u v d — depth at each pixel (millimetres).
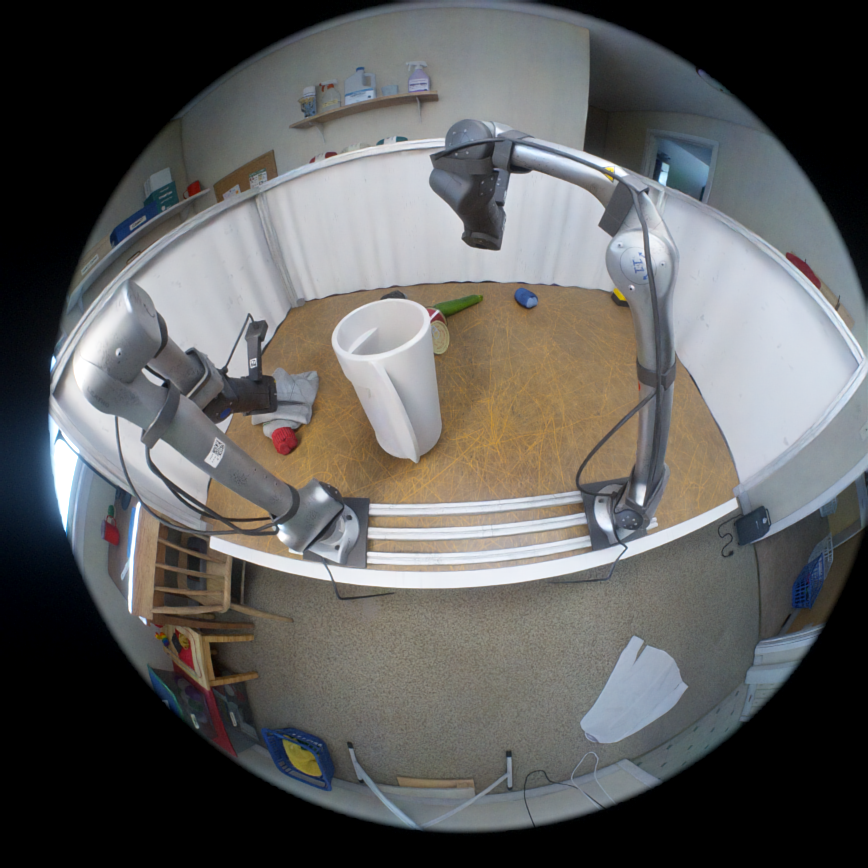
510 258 890
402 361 301
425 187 647
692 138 608
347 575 399
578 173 153
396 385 325
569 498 470
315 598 905
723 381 551
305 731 390
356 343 364
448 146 191
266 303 752
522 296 831
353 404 620
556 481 512
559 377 676
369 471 522
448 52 314
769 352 350
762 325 355
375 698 632
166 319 302
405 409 368
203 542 580
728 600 723
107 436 138
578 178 158
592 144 1797
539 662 766
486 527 442
